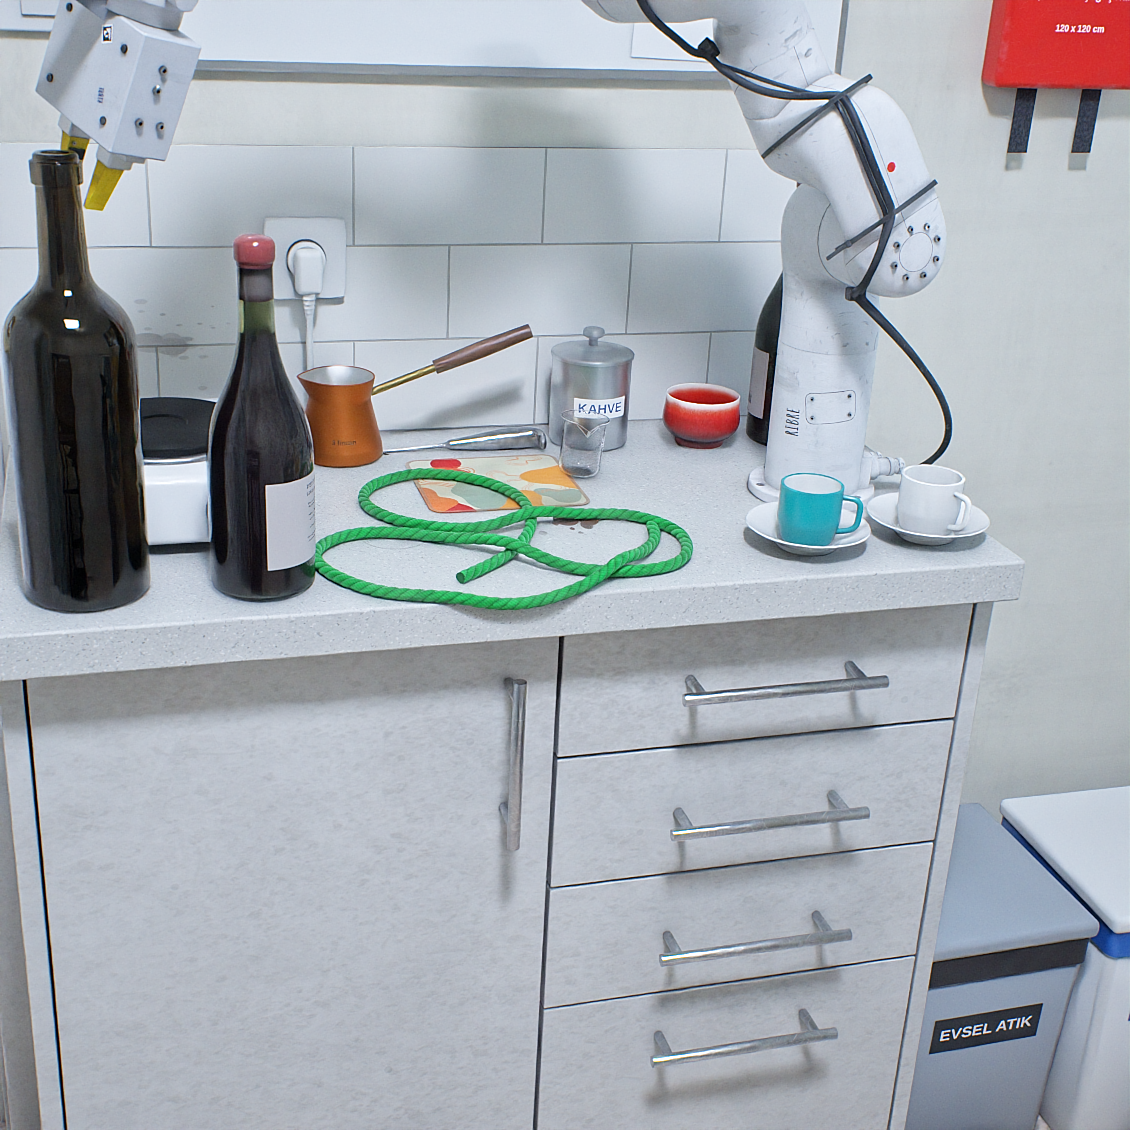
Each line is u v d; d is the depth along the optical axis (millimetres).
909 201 1353
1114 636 2098
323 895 1426
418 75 1567
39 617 1238
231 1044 1462
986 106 1748
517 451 1659
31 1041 1867
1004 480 1952
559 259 1675
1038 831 2010
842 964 1635
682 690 1446
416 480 1559
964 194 1783
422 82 1570
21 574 1311
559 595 1315
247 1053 1471
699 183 1685
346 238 1604
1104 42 1714
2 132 1483
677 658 1431
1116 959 1877
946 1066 1870
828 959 1627
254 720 1337
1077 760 2167
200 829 1364
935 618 1493
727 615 1380
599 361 1629
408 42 1538
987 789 2143
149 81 1101
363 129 1572
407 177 1597
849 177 1335
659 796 1486
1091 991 1919
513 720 1361
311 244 1576
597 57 1594
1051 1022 1891
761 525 1457
